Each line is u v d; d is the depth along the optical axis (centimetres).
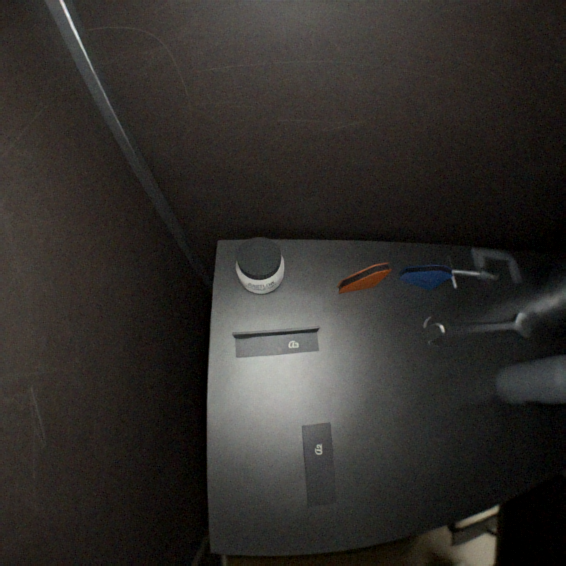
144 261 38.5
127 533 22.8
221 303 47.4
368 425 39.7
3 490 9.7
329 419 40.1
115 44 17.0
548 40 13.0
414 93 23.7
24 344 15.1
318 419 40.1
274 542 31.3
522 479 33.4
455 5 13.4
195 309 67.1
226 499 34.2
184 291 58.4
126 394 30.8
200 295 72.2
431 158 33.2
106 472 22.9
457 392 41.6
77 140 20.2
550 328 45.2
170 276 49.8
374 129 29.5
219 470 36.1
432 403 41.0
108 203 27.7
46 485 13.8
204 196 42.2
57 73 14.8
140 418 33.7
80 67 17.2
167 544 32.2
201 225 50.6
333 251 52.3
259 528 32.3
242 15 16.6
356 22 17.0
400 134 29.8
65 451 17.4
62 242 20.1
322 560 85.9
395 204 44.5
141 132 28.4
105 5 13.1
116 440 26.5
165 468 39.2
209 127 29.2
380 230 53.2
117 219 30.1
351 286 45.8
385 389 42.1
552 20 11.1
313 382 42.5
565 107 19.1
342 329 46.2
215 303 47.3
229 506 33.7
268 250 43.2
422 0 13.8
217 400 40.7
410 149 32.1
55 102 15.8
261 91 24.8
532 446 36.1
